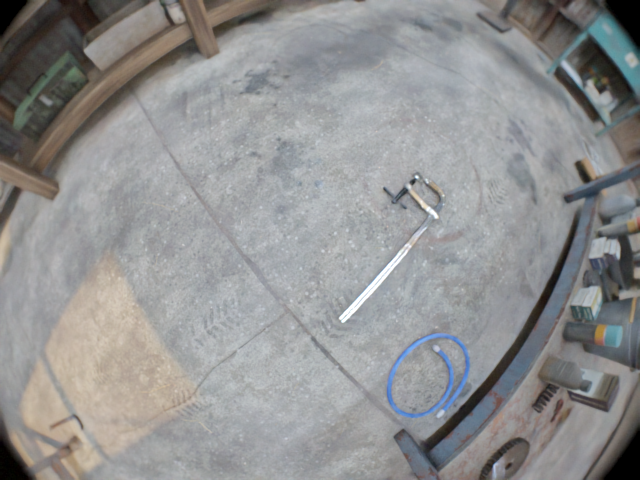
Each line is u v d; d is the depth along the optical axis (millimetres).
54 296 616
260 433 578
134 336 619
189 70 846
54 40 440
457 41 982
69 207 698
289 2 995
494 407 436
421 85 858
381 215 727
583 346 436
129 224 694
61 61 430
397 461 560
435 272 697
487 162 792
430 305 676
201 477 515
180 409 578
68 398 522
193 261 680
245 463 546
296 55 868
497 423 399
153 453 521
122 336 615
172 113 791
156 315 640
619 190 872
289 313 664
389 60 884
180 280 666
